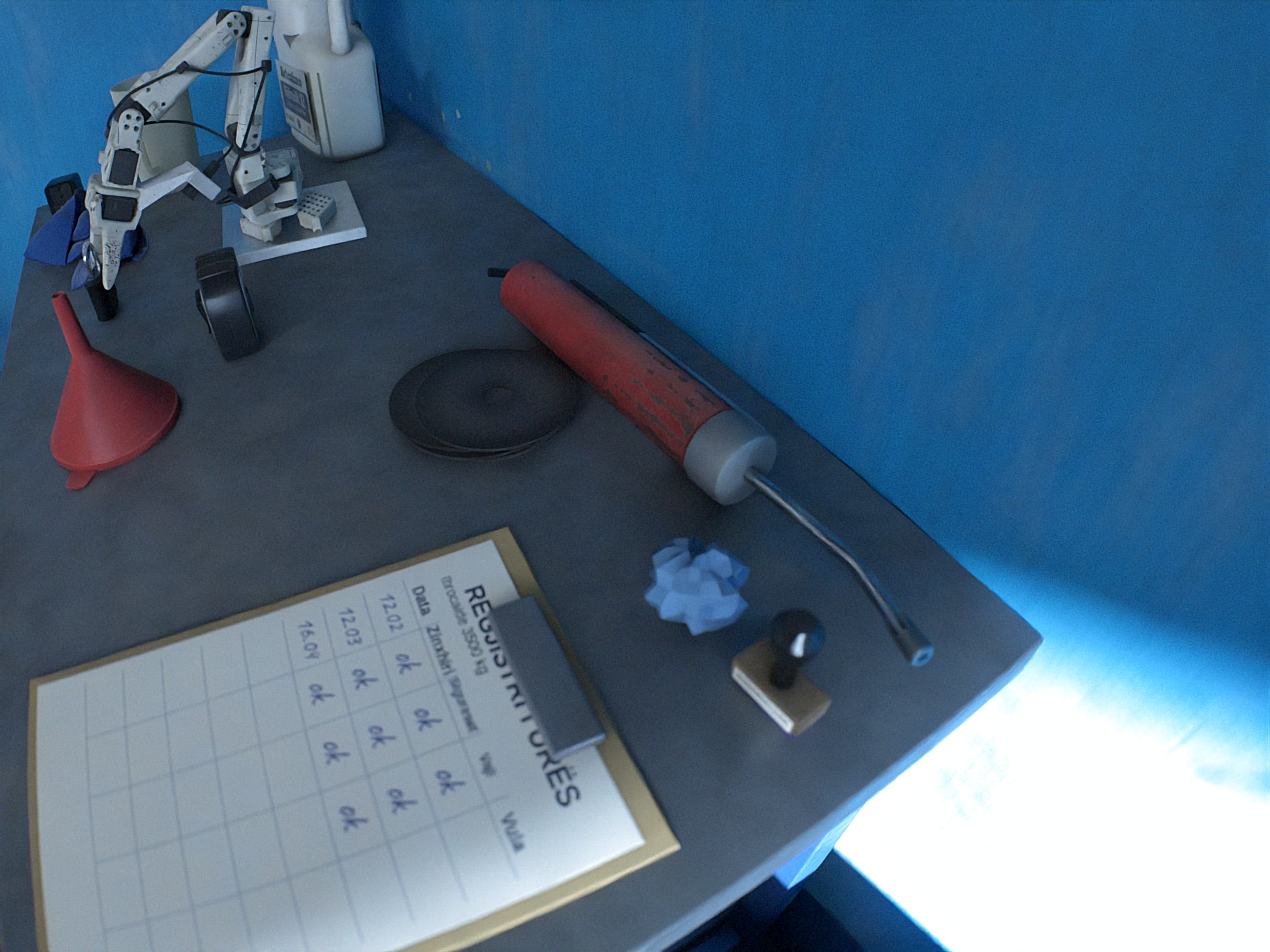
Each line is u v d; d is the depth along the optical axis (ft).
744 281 1.869
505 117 2.724
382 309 2.231
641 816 1.112
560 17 2.142
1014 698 1.525
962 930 1.947
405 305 2.250
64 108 3.278
